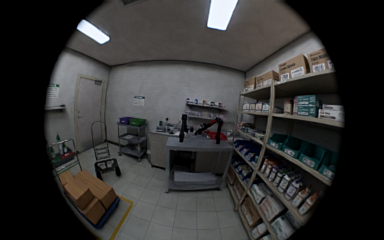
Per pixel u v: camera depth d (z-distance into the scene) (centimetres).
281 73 65.1
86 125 158.3
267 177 72.4
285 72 59.0
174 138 152.4
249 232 50.4
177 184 139.4
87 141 161.4
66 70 57.6
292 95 76.9
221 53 160.5
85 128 154.7
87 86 141.3
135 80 221.3
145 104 231.0
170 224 74.4
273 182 62.5
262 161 92.8
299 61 37.7
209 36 114.9
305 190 24.9
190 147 124.7
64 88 67.6
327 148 25.8
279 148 64.7
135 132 241.6
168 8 59.1
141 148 237.2
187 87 225.4
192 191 144.4
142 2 40.5
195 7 58.8
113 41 100.0
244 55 145.3
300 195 26.0
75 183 31.7
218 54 166.7
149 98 228.9
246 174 115.2
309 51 33.8
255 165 96.2
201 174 164.5
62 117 74.3
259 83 108.1
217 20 72.8
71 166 75.7
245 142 159.9
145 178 153.6
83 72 112.7
